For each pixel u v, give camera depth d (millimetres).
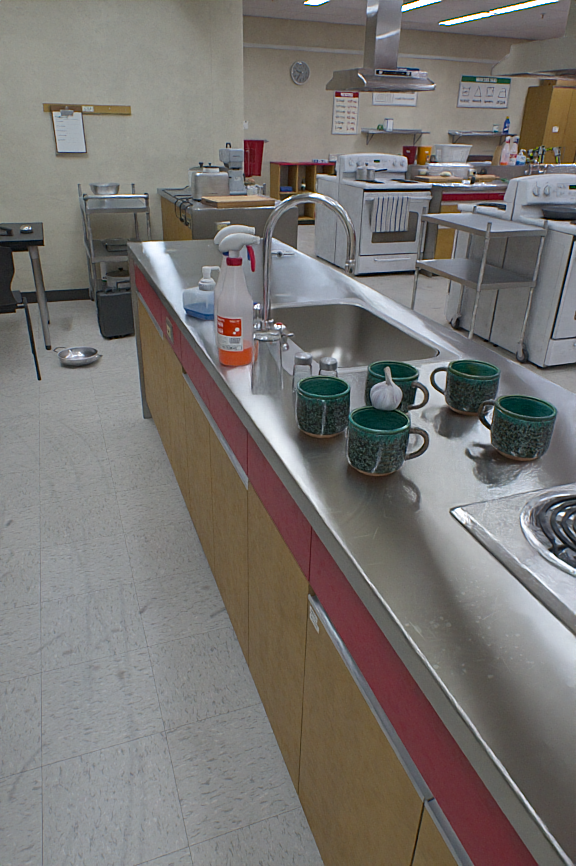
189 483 2204
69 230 5092
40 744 1560
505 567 812
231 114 5131
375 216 6071
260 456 1255
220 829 1383
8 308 3612
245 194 4793
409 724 769
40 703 1669
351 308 1991
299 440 1122
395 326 1779
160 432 2817
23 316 4885
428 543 854
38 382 3681
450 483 1000
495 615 731
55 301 5291
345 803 1047
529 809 525
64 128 4739
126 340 4416
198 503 2076
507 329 4319
